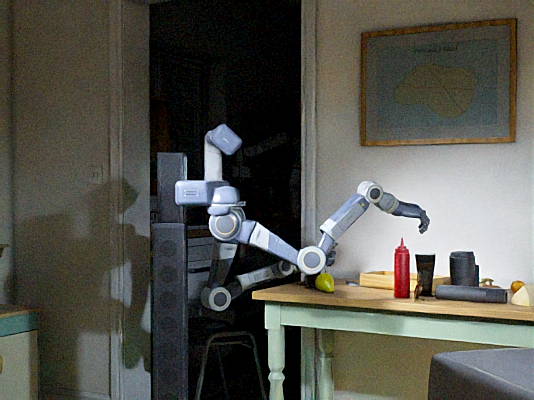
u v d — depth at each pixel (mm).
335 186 3542
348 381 3532
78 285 4272
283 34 7048
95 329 4222
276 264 3268
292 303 3049
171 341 2891
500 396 1892
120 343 4123
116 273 4122
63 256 4319
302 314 3029
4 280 4449
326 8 3544
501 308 2662
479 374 2003
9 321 4035
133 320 4186
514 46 3138
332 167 3547
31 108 4407
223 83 6307
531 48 3128
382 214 3439
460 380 2070
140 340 4236
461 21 3258
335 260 3550
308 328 3598
